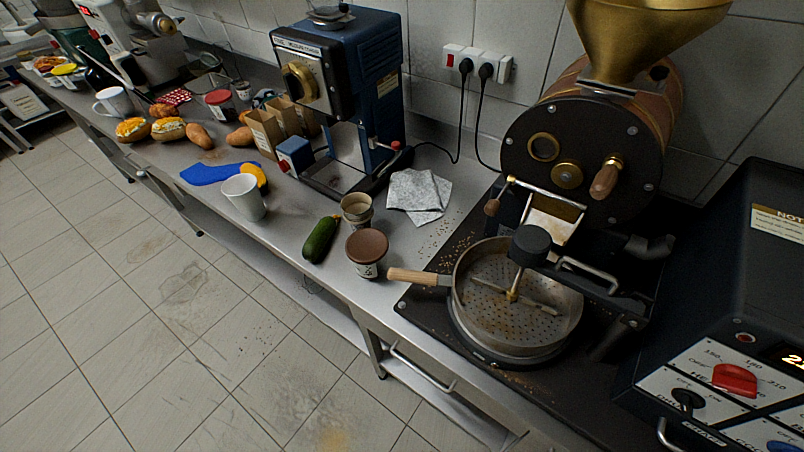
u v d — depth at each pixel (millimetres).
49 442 1294
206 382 1419
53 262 1892
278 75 1419
